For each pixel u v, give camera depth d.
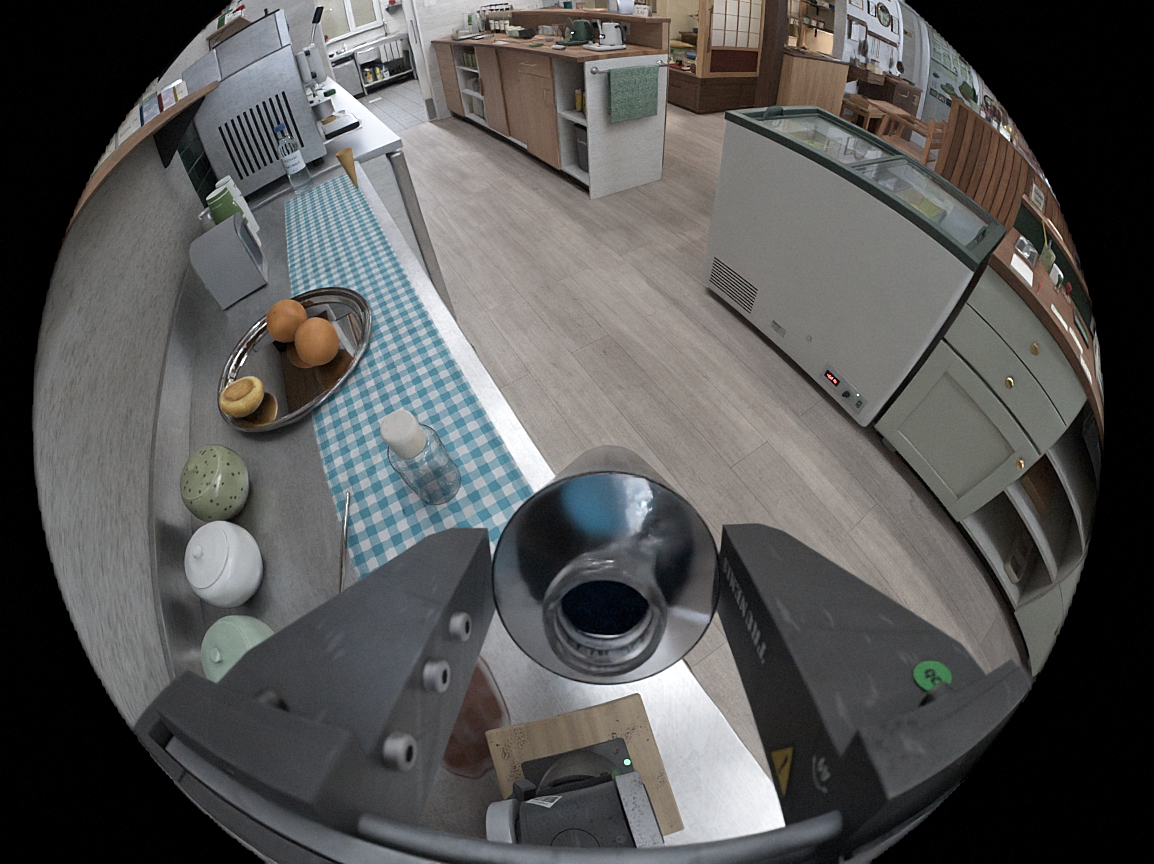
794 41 3.093
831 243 1.182
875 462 1.390
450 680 0.075
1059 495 0.826
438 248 2.282
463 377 0.551
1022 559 0.933
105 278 0.371
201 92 0.475
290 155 0.884
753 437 1.492
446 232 2.374
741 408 1.564
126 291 0.441
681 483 1.415
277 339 0.588
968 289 0.896
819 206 1.146
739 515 1.335
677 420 1.553
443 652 0.074
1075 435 0.699
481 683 0.350
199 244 0.603
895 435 1.290
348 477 0.478
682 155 2.839
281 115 0.898
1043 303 0.585
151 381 0.481
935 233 0.828
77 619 0.141
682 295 1.927
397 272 0.697
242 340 0.623
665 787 0.274
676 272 2.024
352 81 4.910
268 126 0.898
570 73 2.049
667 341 1.770
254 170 0.970
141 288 0.497
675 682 0.341
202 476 0.403
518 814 0.190
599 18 2.024
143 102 0.254
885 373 1.220
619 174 2.416
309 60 0.897
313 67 0.925
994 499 1.125
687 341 1.764
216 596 0.338
